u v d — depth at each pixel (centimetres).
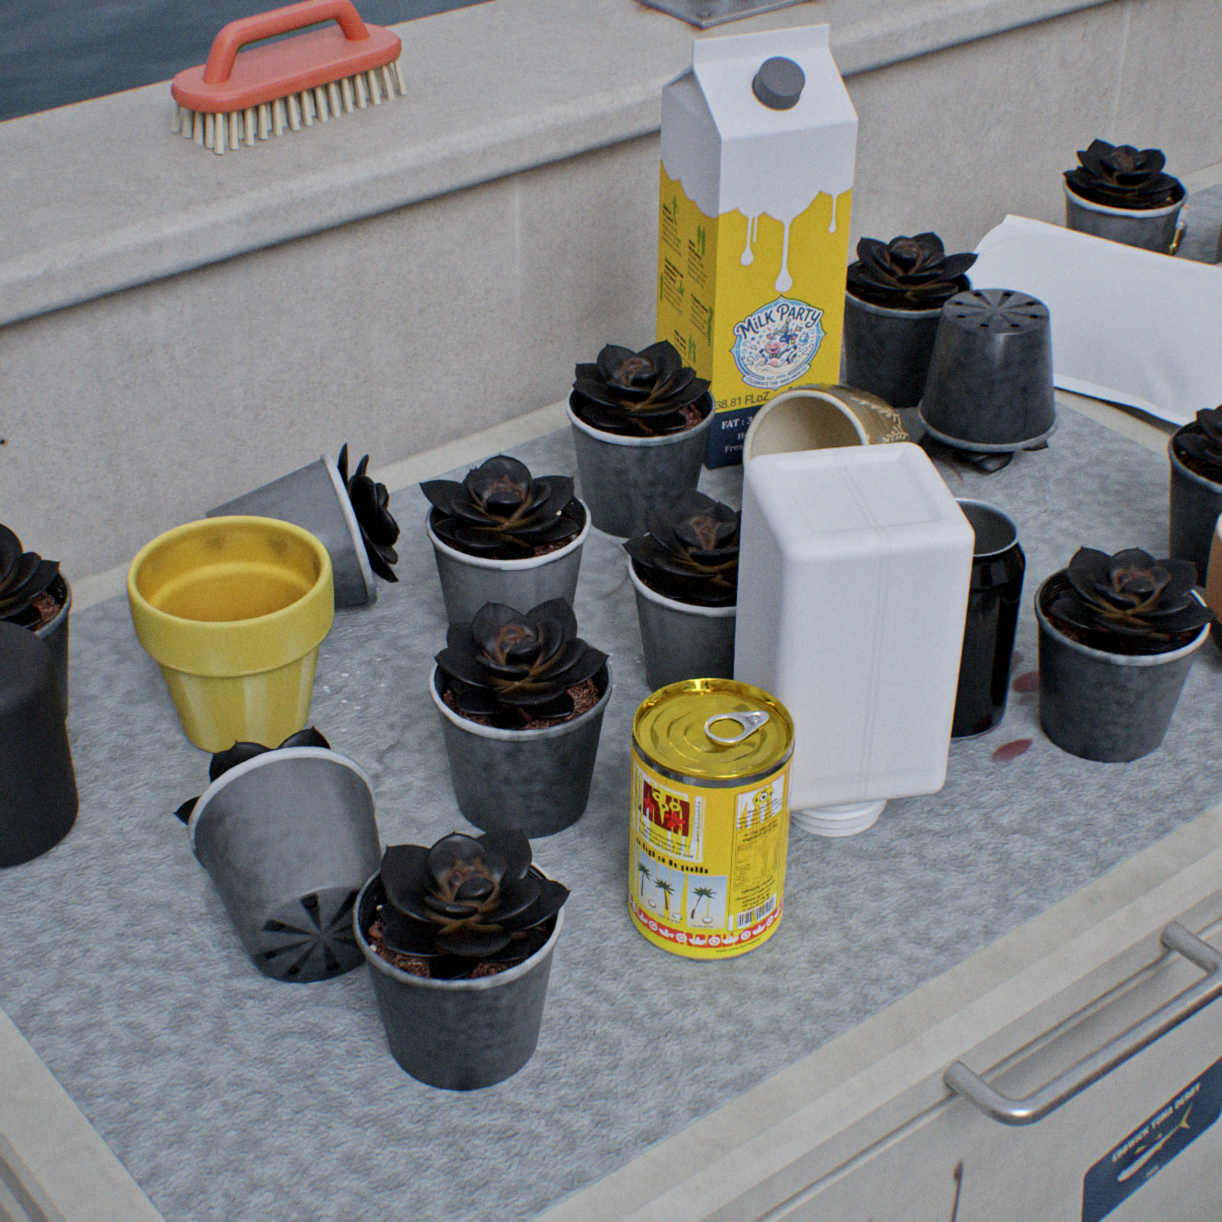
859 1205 98.3
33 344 130.7
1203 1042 115.0
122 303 133.3
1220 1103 120.4
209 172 135.3
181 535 112.2
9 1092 92.8
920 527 96.1
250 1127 91.2
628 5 162.1
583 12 160.7
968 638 108.8
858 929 101.7
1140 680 108.1
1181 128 194.4
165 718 114.8
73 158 137.1
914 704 100.6
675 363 129.7
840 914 102.5
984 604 107.8
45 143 139.2
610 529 129.8
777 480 99.4
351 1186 88.6
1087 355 144.2
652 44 155.1
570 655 104.1
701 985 98.5
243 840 96.3
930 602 97.5
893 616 97.5
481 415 156.6
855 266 144.2
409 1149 90.3
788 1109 92.5
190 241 130.8
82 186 133.5
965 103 174.3
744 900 98.1
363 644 120.5
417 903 90.2
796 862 105.6
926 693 100.4
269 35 138.9
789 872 105.0
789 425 131.7
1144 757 112.6
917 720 101.2
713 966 99.5
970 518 112.2
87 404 135.1
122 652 119.7
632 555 112.6
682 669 113.5
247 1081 93.4
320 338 144.3
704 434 127.3
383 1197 88.1
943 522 96.5
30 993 97.6
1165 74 189.3
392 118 143.0
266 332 141.2
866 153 169.6
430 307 149.0
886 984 98.6
